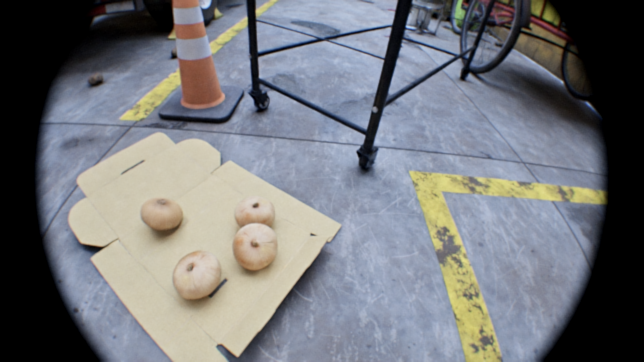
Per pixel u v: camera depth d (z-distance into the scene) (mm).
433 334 434
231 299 447
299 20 2236
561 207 718
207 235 540
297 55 1472
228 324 414
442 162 824
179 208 543
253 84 868
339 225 592
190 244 519
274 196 641
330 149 817
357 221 612
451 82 1414
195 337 392
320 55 1510
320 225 588
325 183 698
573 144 1061
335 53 1569
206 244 524
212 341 391
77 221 480
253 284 472
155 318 403
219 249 519
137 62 1246
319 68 1343
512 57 2261
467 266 544
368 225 606
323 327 431
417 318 454
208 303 437
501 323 451
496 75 1673
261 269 496
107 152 707
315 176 715
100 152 702
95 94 966
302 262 478
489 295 495
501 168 836
